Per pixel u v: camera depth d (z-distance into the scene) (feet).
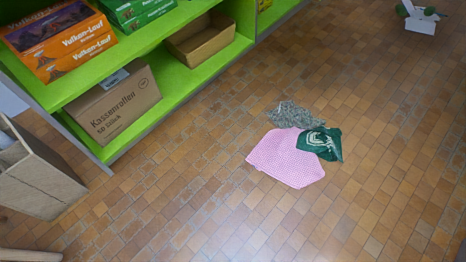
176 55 4.392
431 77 4.531
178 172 3.746
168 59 4.548
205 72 4.343
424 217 3.289
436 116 4.094
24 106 4.441
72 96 2.673
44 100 2.626
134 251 3.200
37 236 3.344
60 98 2.632
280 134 3.911
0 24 2.933
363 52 4.929
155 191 3.605
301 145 3.798
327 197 3.470
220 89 4.562
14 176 2.696
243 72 4.761
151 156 3.901
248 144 3.950
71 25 2.689
